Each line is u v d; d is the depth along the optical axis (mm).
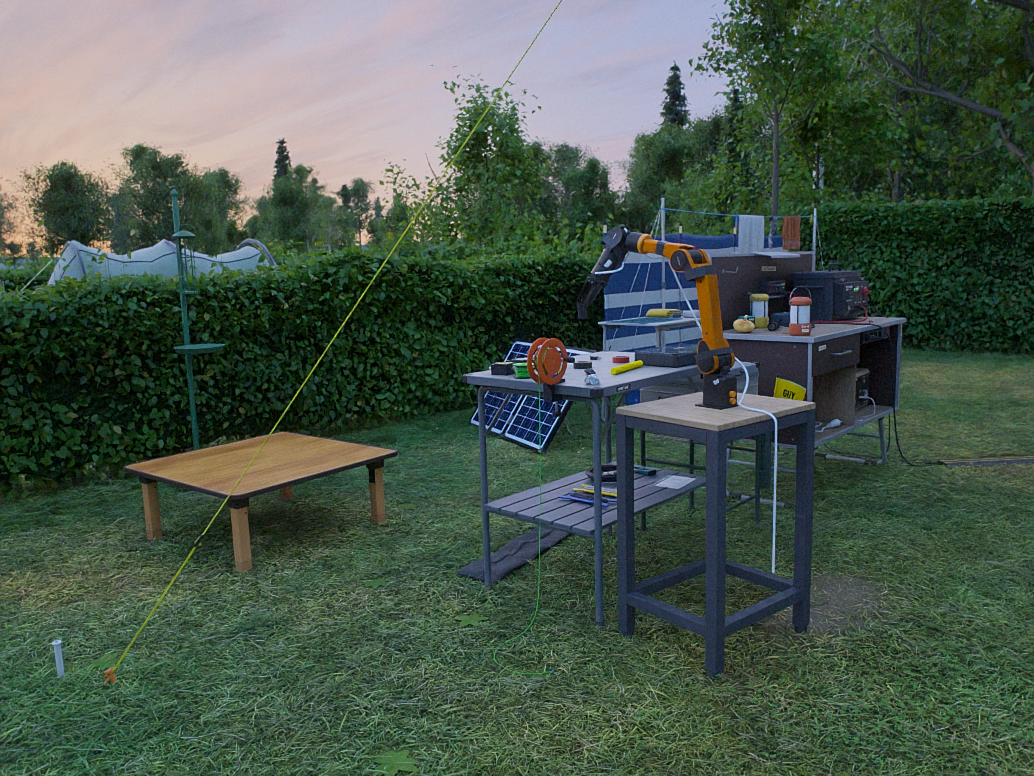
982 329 7885
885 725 1833
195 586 2803
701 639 2285
